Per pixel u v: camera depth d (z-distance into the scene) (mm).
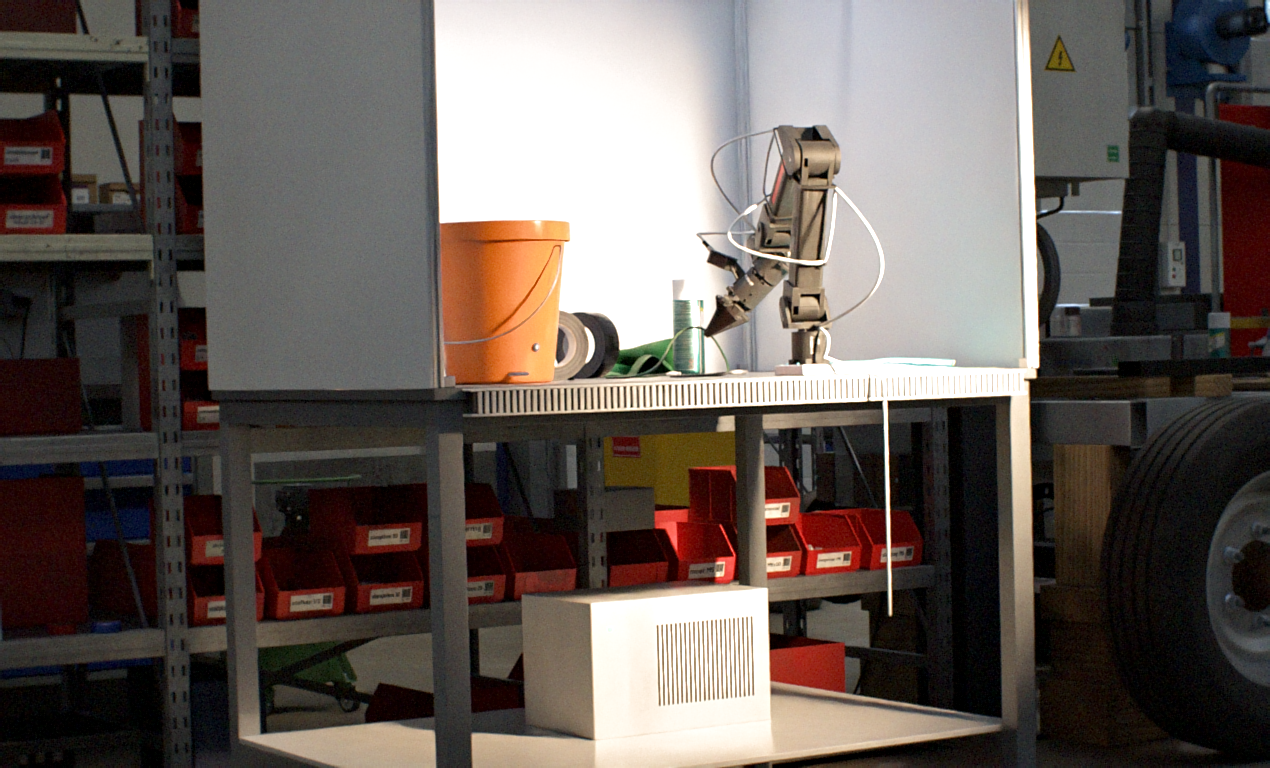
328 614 5183
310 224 4480
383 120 4220
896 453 6613
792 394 4436
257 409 4748
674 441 9583
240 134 4739
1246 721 5595
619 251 5391
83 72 5386
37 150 4843
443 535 4125
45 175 4926
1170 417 5918
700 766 4434
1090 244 15684
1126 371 6001
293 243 4545
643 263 5421
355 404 4382
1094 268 15701
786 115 5420
